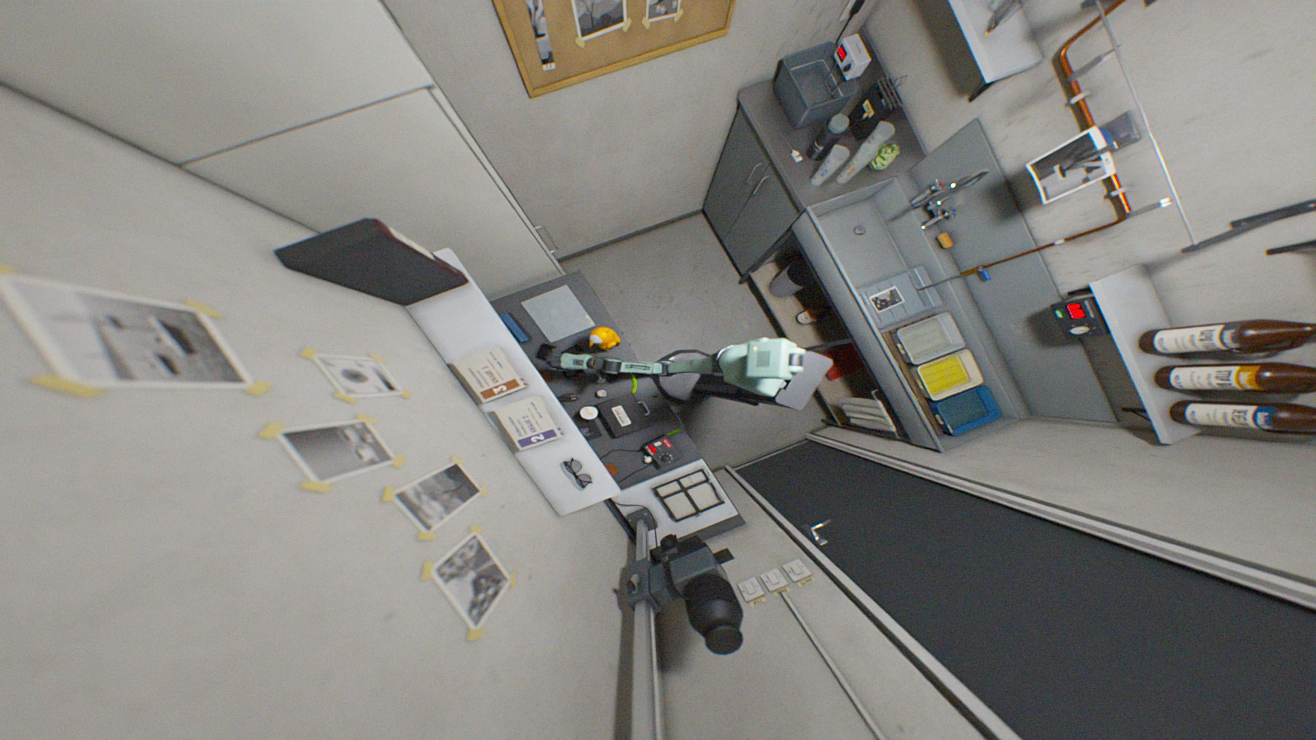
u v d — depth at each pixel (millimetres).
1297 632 550
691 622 696
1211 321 848
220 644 250
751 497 1793
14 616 190
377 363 591
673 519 1336
